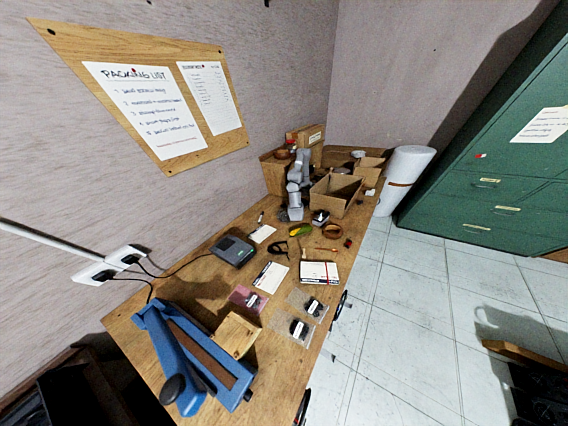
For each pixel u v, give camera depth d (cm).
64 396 46.4
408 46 112.2
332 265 71.6
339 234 83.7
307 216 104.3
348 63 132.2
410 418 82.5
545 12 84.2
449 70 112.1
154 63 48.0
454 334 107.6
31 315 48.3
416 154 132.5
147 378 48.9
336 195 120.6
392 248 166.3
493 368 93.9
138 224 62.4
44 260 46.1
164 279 75.7
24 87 34.1
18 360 49.8
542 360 85.0
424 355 100.7
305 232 88.5
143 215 62.6
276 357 50.3
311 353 50.4
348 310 124.1
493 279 133.7
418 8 99.5
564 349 97.8
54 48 34.6
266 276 72.4
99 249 55.5
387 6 103.8
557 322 108.2
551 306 115.6
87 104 41.6
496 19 91.3
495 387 88.3
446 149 141.4
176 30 49.9
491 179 113.2
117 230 57.6
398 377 94.1
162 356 37.9
